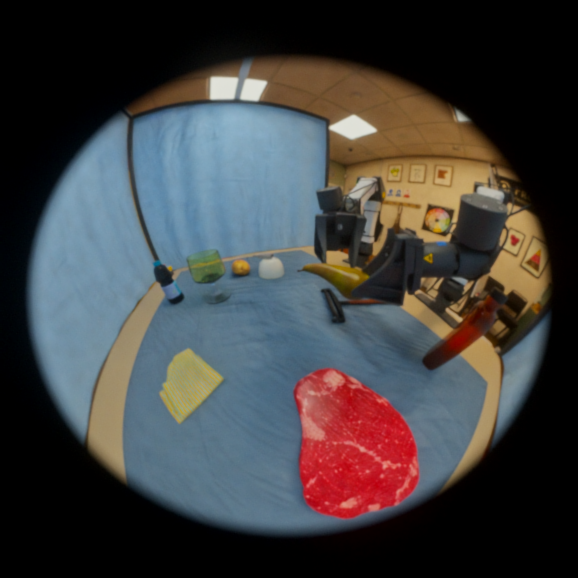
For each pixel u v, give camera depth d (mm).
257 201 614
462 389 101
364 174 2129
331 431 110
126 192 228
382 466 51
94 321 141
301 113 286
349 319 310
